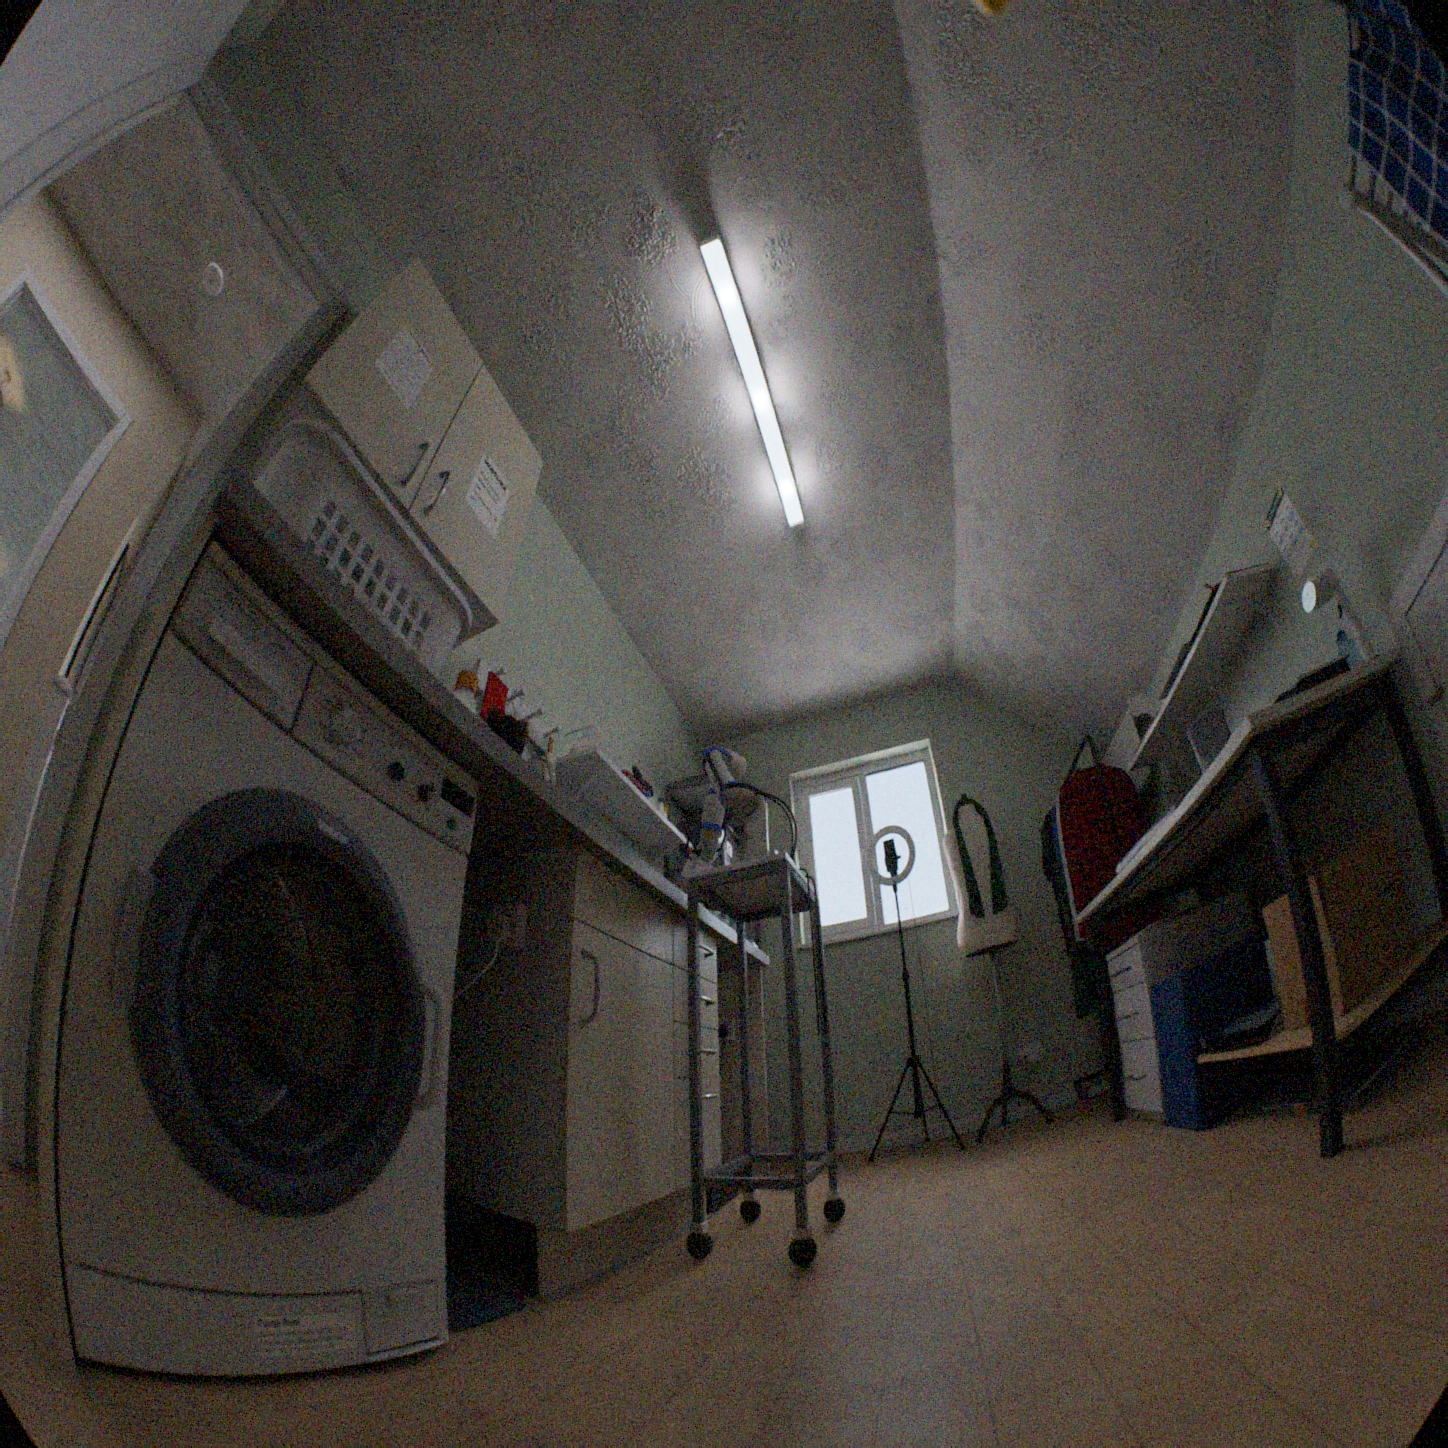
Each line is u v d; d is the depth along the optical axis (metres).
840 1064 2.670
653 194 1.309
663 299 1.602
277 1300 0.269
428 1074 0.634
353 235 1.106
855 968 2.873
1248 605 1.051
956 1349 0.472
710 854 1.901
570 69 0.951
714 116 1.117
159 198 0.612
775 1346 0.597
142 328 0.953
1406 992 0.271
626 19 0.849
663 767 3.129
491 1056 0.990
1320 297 0.421
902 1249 0.945
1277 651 0.998
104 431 1.160
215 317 1.141
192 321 1.090
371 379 0.952
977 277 1.394
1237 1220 0.369
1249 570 0.983
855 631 3.003
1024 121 0.857
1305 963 0.470
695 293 1.591
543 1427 0.348
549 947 1.054
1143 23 0.376
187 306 1.029
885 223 1.371
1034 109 0.807
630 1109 1.098
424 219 1.221
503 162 1.144
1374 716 0.563
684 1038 1.455
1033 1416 0.267
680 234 1.423
